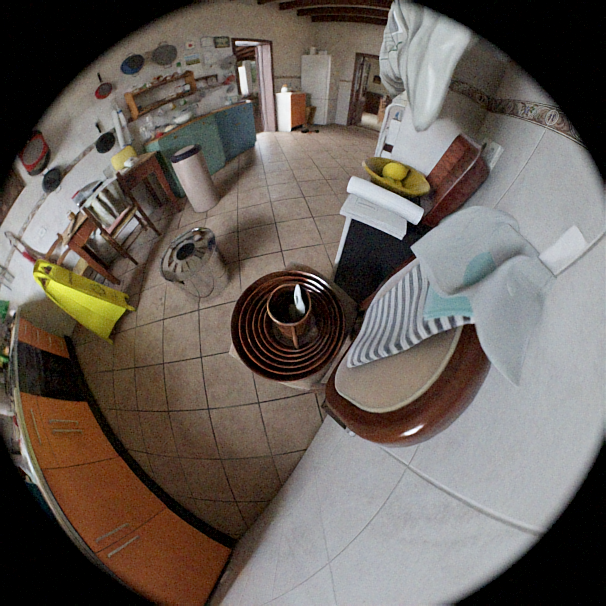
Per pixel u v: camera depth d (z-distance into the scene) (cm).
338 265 80.0
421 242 19.7
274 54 94.2
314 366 55.3
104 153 59.2
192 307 115.9
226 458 81.7
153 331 108.6
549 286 7.8
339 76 170.9
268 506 68.3
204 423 88.8
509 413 9.1
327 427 78.1
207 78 79.8
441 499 9.8
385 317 32.7
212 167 174.0
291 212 149.8
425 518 9.2
